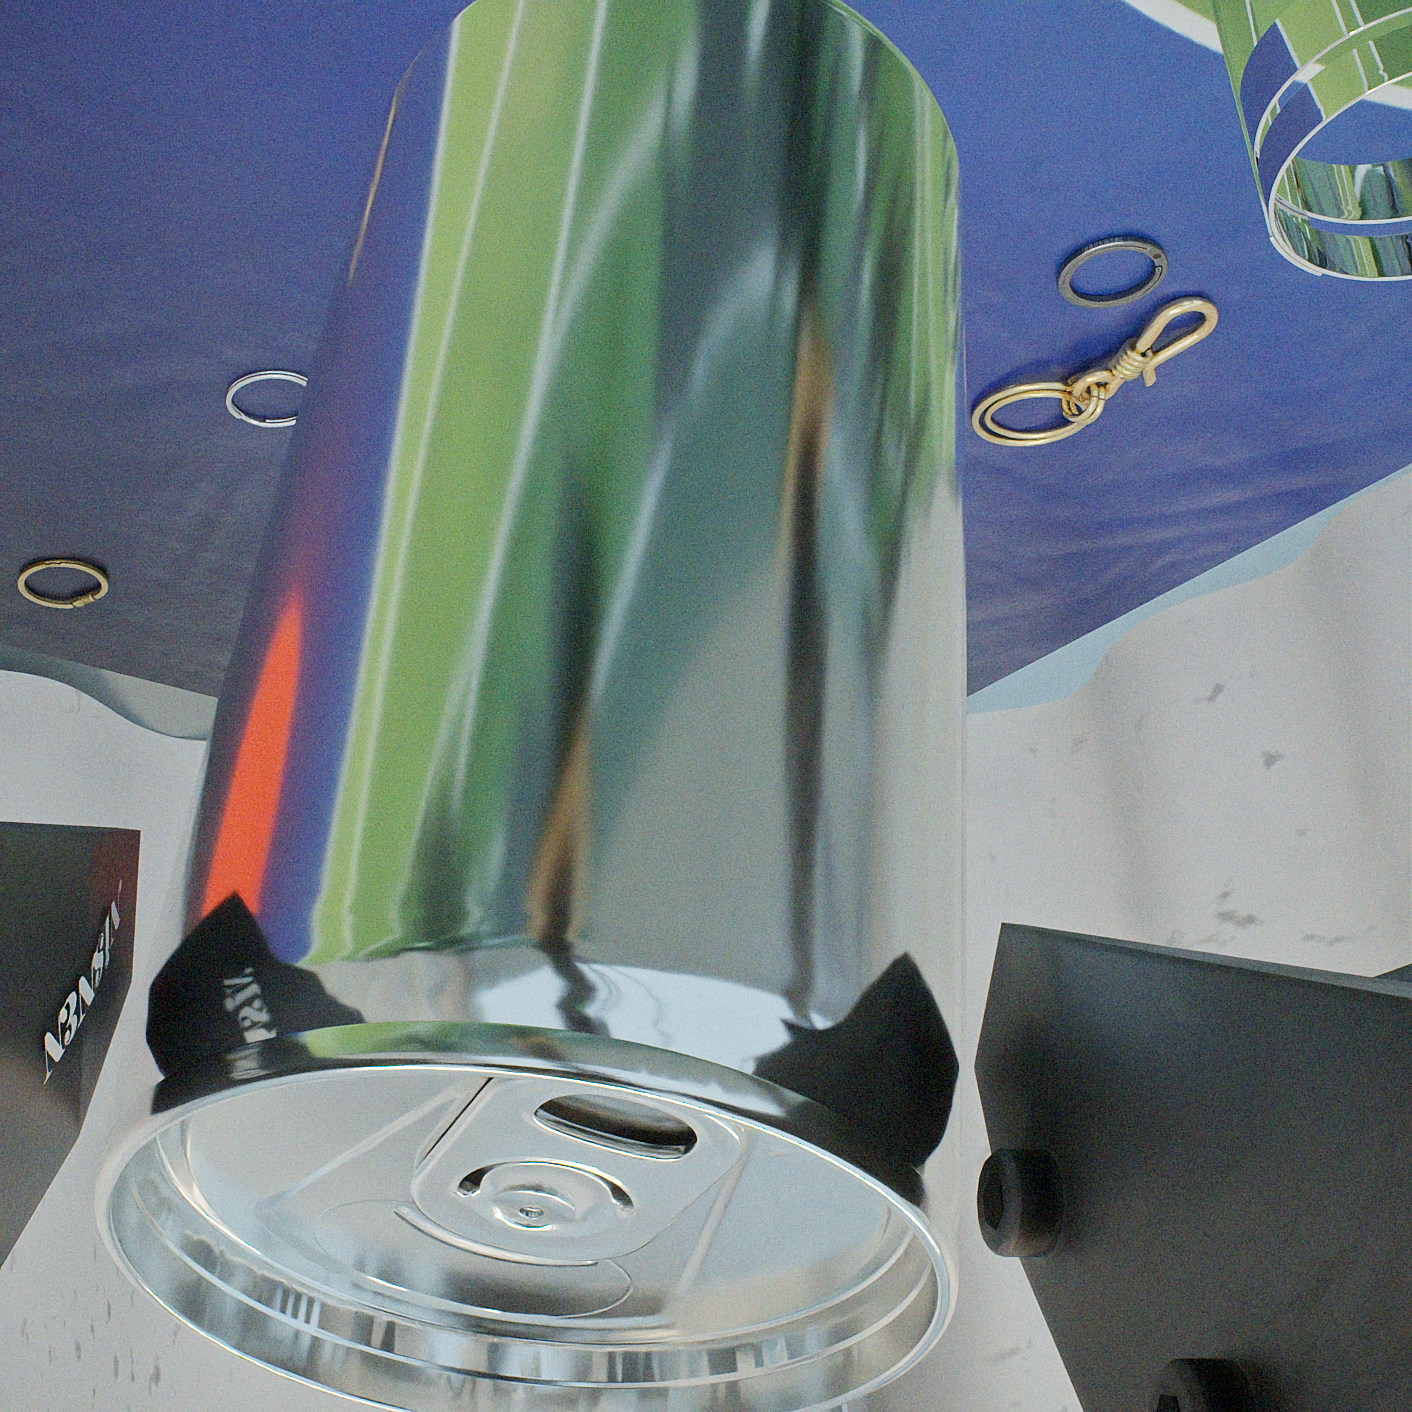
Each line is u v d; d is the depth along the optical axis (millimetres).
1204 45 620
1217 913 883
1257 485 849
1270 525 878
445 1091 130
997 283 712
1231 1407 97
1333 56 630
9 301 661
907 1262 143
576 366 150
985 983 958
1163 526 869
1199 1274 104
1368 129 661
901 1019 130
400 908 123
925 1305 139
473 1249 146
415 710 132
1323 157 671
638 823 126
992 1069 136
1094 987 118
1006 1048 133
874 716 141
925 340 170
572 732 130
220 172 621
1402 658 836
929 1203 127
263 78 590
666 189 162
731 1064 120
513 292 156
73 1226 793
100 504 768
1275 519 874
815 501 148
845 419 155
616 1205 138
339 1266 150
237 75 587
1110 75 627
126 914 132
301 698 138
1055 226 688
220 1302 148
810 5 182
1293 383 786
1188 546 886
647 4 177
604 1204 138
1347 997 93
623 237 158
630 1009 119
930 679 150
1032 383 760
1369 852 848
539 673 132
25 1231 776
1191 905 892
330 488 152
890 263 170
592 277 156
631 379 149
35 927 111
